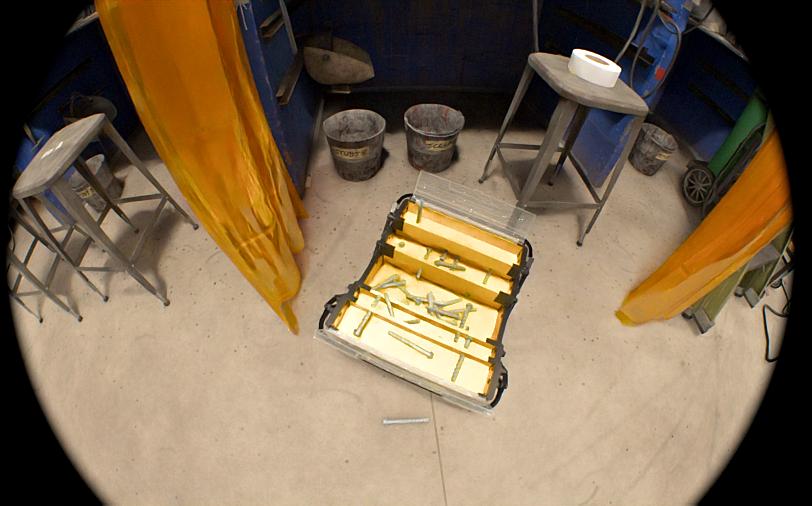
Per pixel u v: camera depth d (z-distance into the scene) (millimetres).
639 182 1379
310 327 884
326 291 961
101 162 1050
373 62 1672
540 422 718
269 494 589
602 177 1260
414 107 1251
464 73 1780
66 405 604
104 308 860
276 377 785
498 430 711
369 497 606
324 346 850
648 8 717
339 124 1239
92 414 617
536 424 715
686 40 1423
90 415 613
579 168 1050
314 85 1540
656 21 712
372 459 667
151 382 728
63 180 481
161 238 1075
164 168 1364
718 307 722
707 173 1139
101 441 572
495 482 626
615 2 874
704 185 1179
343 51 1218
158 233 1091
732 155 981
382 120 1179
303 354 832
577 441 675
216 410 709
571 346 852
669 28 665
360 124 1273
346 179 1278
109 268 722
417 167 1317
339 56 1045
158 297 857
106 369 723
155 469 570
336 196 1225
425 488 623
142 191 1256
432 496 610
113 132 648
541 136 1570
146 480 542
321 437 694
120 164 1417
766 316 849
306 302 935
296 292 955
